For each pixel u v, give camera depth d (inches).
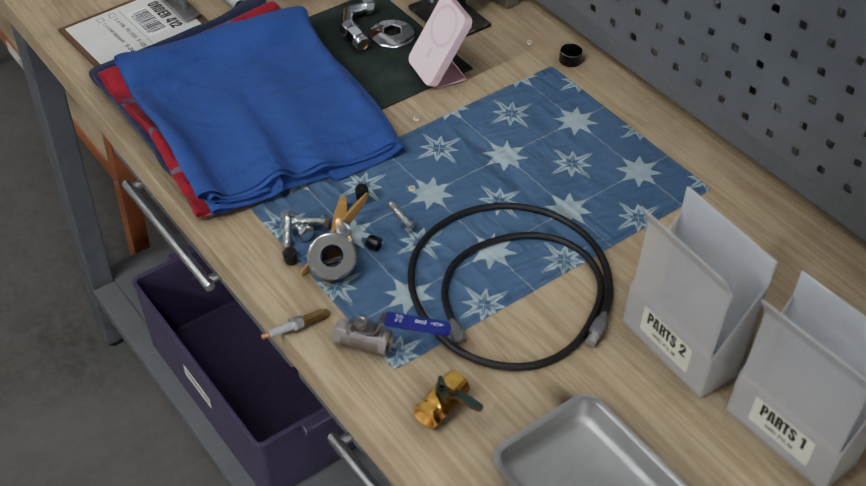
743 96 53.27
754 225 52.57
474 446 43.88
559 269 50.31
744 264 43.21
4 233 99.75
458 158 55.15
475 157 55.23
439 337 47.16
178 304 82.11
